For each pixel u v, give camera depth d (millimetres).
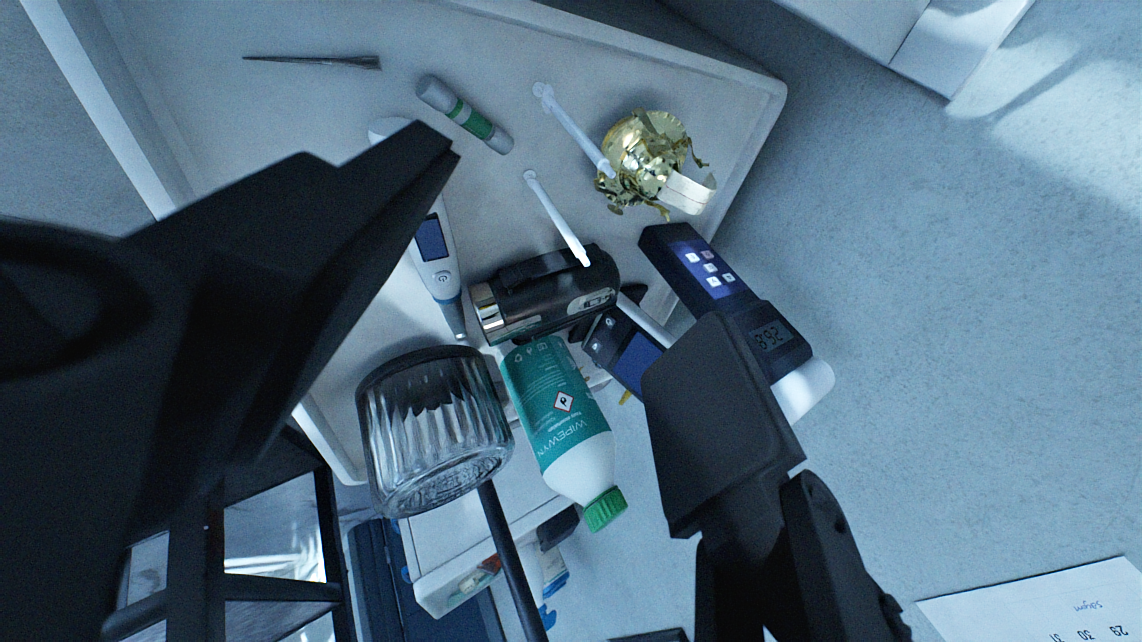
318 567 2215
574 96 229
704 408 75
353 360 271
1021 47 245
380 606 1963
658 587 848
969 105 272
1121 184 221
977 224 282
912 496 358
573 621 1391
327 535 1162
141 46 119
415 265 226
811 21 217
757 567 58
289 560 1983
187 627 581
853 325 374
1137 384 230
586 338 426
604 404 886
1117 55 213
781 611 57
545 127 232
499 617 1546
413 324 282
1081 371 250
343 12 144
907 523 366
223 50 132
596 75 228
